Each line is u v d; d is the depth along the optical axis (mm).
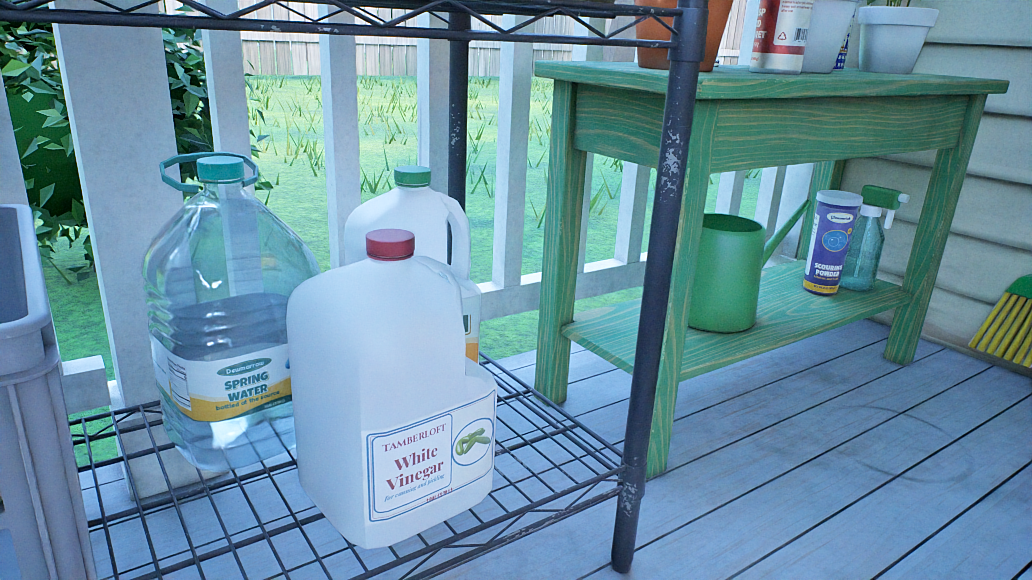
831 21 961
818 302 1203
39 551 438
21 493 420
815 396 1177
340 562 762
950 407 1164
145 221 759
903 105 1029
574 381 1184
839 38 984
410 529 593
